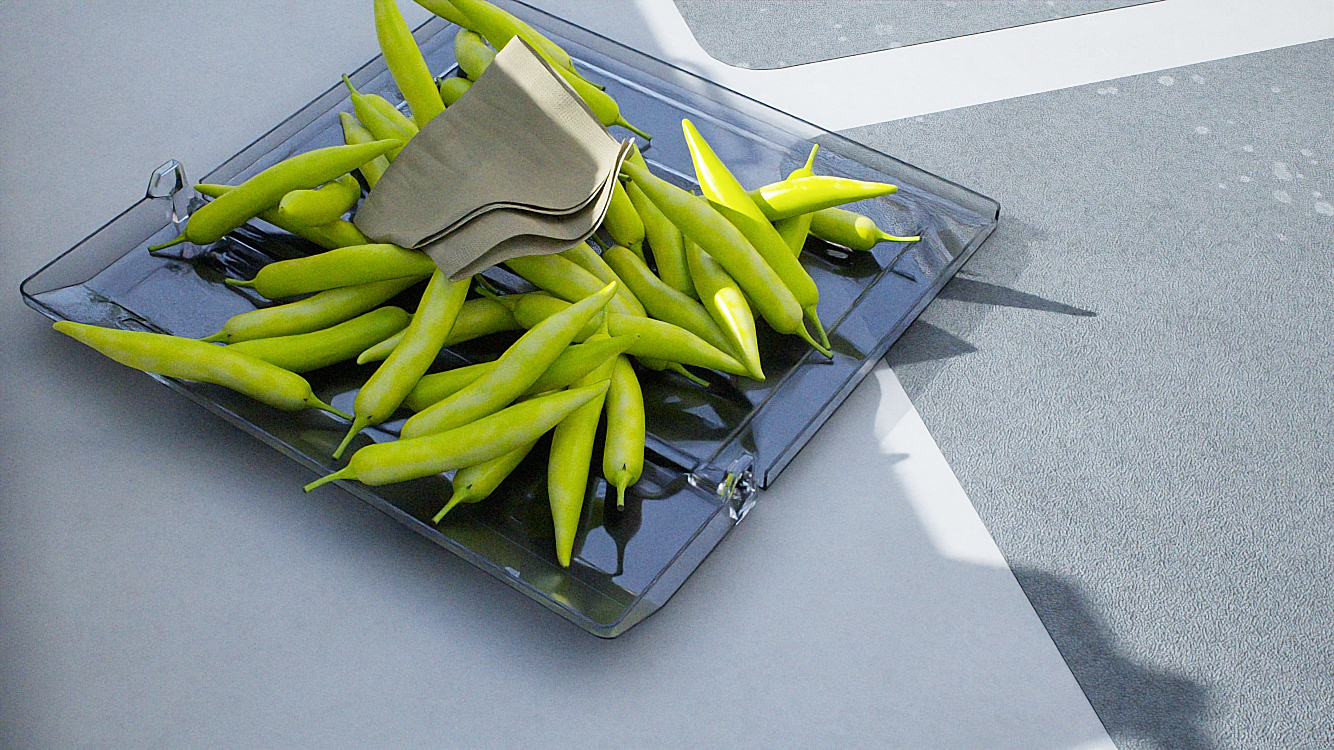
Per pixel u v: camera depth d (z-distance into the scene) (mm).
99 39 1443
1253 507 1110
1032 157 1357
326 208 1196
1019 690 1009
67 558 1062
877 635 1034
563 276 1158
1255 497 1116
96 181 1314
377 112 1275
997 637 1035
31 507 1090
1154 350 1209
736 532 1087
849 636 1033
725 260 1166
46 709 986
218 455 1124
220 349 1110
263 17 1470
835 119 1387
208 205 1235
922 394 1174
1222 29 1487
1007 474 1125
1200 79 1434
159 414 1148
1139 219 1307
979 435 1149
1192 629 1041
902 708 999
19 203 1295
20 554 1064
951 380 1184
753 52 1448
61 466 1114
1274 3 1517
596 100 1326
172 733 977
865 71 1434
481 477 1071
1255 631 1041
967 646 1030
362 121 1320
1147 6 1510
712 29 1470
